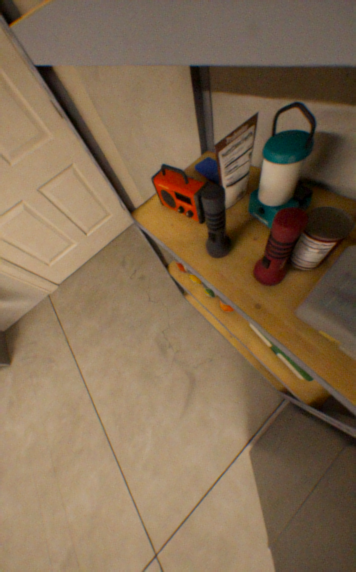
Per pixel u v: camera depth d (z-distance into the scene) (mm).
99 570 887
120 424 1152
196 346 1252
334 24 60
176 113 707
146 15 105
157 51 116
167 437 1060
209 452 984
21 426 1303
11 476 1173
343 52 62
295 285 388
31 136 1120
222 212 349
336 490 397
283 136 331
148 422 1118
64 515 1016
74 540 959
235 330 760
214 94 540
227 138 388
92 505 1006
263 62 80
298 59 72
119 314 1525
